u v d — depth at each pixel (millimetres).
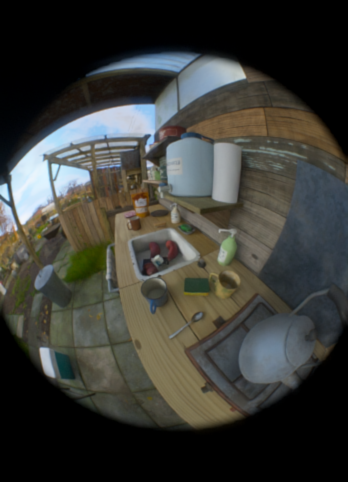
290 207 214
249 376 53
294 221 213
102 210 1061
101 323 842
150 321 296
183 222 888
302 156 94
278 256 299
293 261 237
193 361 143
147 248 790
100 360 451
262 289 353
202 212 310
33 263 1338
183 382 119
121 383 288
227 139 310
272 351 60
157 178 804
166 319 304
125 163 1575
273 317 125
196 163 333
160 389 95
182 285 419
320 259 127
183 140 295
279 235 286
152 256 663
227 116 225
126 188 1767
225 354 144
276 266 312
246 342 124
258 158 248
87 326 750
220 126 291
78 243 1580
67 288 1010
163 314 319
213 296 369
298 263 217
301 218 185
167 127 393
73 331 611
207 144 293
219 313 309
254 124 166
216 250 590
